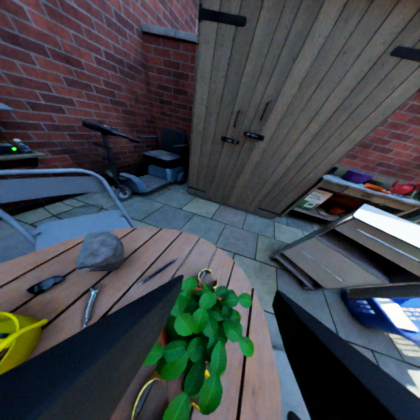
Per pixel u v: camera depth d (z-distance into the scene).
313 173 1.188
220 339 0.148
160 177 1.836
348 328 0.873
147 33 1.192
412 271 0.539
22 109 0.836
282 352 0.672
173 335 0.160
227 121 1.071
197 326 0.147
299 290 1.025
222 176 1.509
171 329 0.179
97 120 1.209
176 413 0.111
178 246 0.414
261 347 0.259
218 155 1.323
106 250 0.236
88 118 1.145
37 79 0.831
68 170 0.547
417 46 0.612
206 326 0.155
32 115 0.881
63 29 0.826
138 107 1.485
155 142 1.967
